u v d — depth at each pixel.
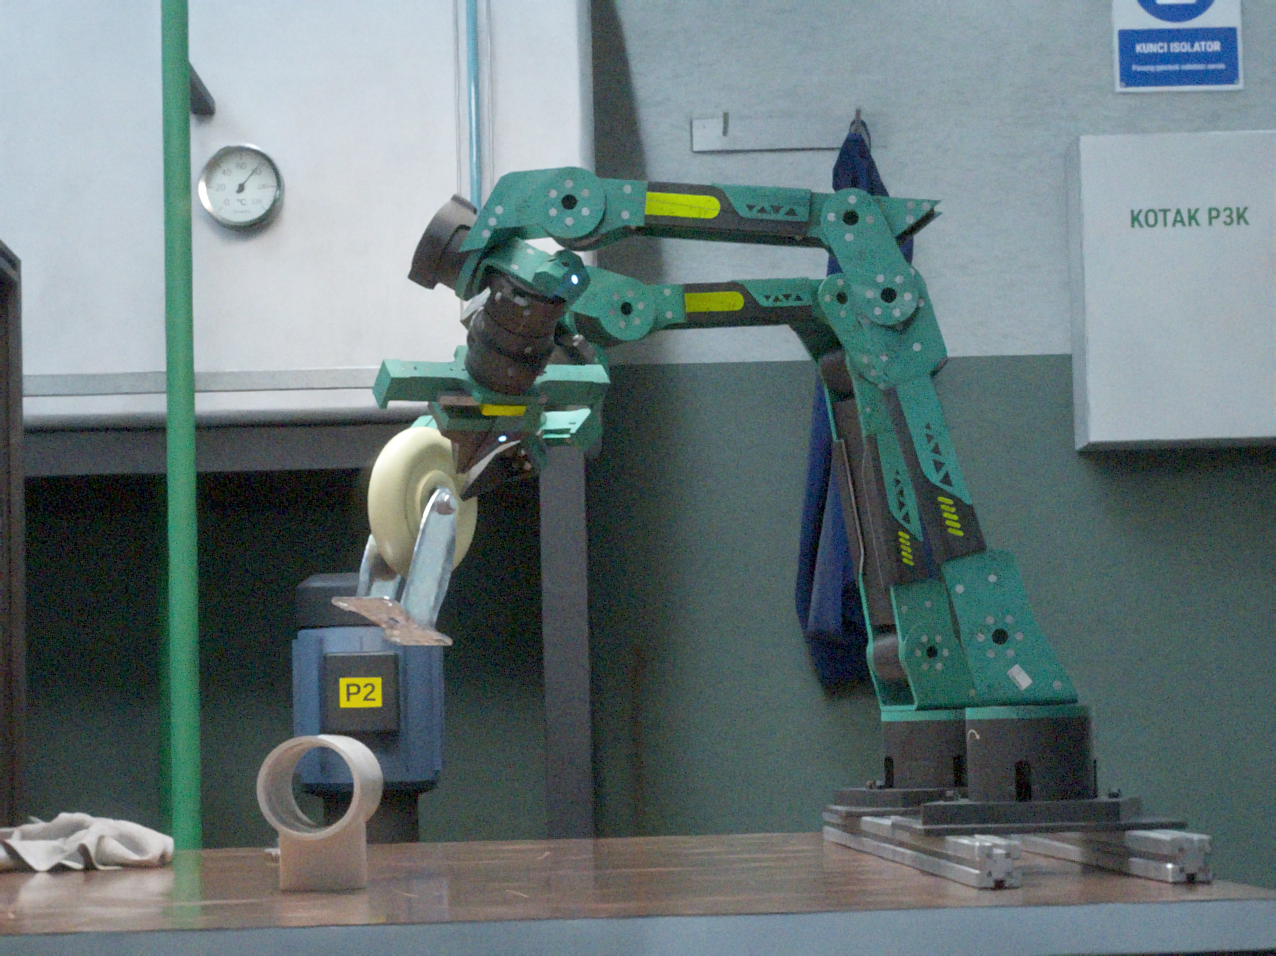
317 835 2.288
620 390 4.898
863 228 2.358
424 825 4.847
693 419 4.895
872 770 4.857
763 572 4.879
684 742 4.859
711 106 4.932
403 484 2.541
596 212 2.381
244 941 1.900
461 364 2.455
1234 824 4.855
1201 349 4.756
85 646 4.863
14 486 3.242
